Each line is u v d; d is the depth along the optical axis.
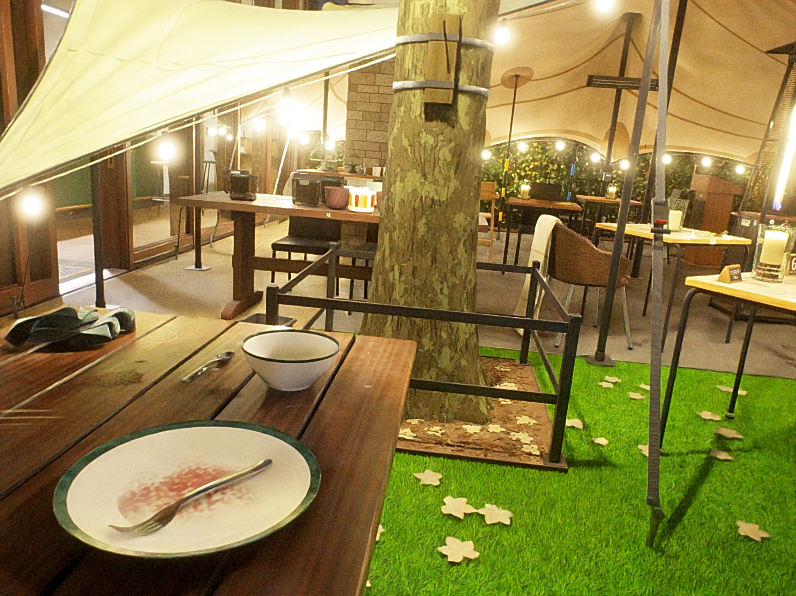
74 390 0.894
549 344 3.877
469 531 1.892
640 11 7.166
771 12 5.894
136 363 1.015
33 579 0.519
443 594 1.615
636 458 2.456
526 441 2.480
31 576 0.523
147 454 0.708
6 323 3.480
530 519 1.989
